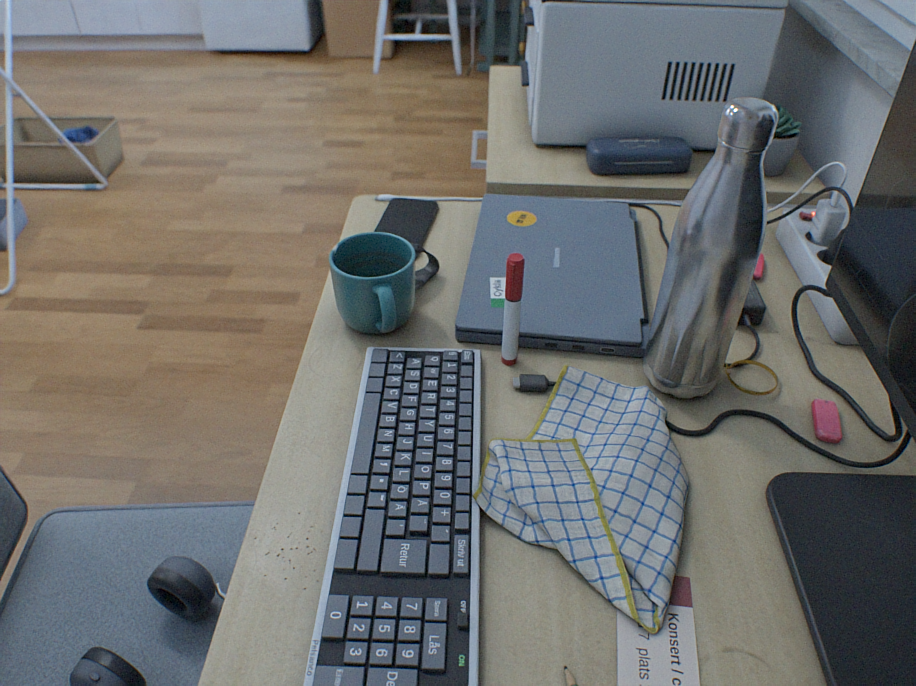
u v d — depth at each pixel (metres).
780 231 0.988
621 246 0.940
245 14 3.614
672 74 1.104
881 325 0.604
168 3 3.651
